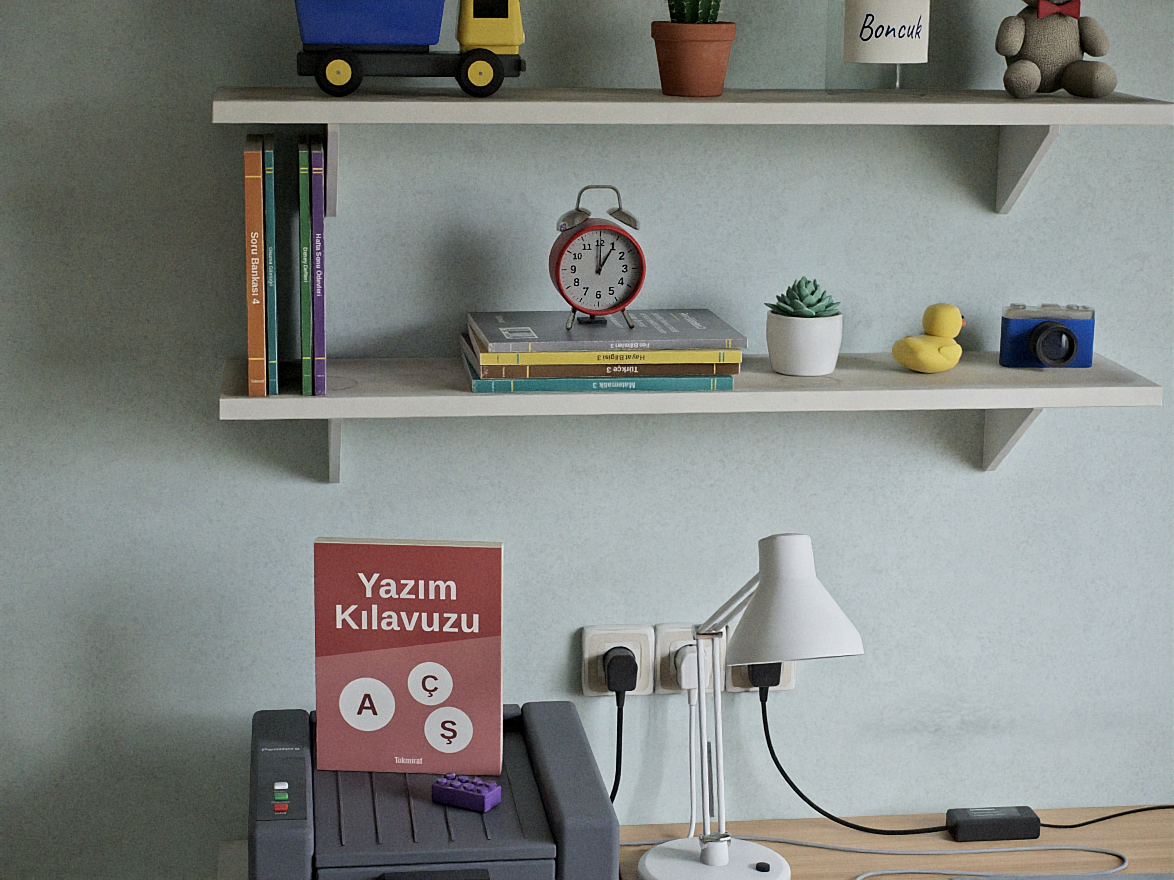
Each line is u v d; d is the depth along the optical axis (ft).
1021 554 8.821
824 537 8.700
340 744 7.830
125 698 8.476
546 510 8.532
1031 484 8.764
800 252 8.446
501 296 8.335
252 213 7.461
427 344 8.337
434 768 7.829
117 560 8.359
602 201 8.308
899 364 8.327
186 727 8.531
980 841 8.670
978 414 8.675
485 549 7.649
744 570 8.687
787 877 8.196
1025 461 8.741
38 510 8.281
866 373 8.147
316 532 8.435
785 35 8.264
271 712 8.189
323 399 7.599
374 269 8.252
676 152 8.305
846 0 7.793
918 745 8.938
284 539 8.424
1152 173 8.559
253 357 7.564
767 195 8.384
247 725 8.560
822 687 8.832
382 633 7.735
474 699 7.766
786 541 7.314
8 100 7.956
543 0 8.123
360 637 7.742
